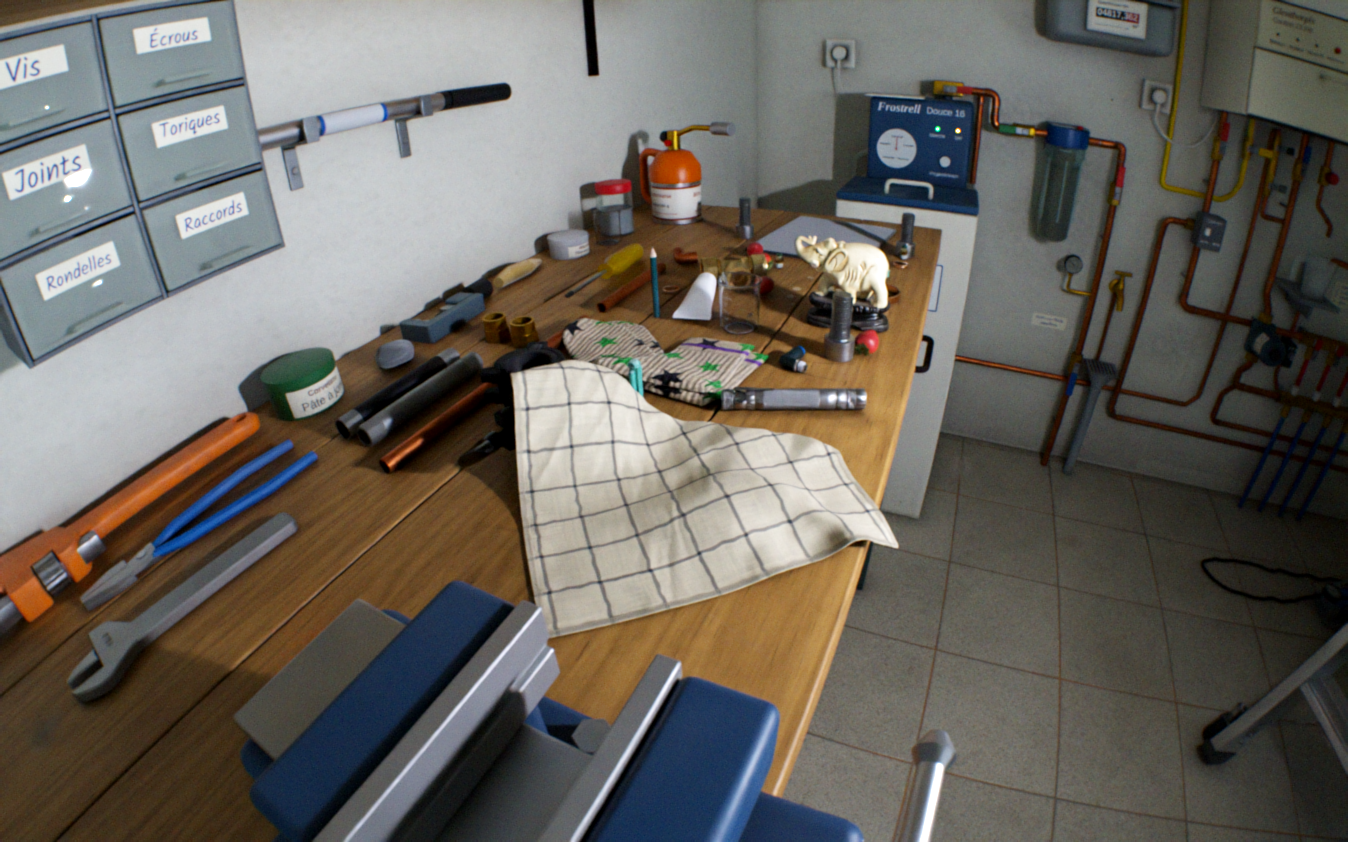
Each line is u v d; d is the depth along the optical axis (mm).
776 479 408
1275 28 756
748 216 947
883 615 1358
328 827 119
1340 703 646
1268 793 769
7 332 286
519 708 182
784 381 549
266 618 325
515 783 169
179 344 472
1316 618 1086
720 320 644
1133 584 1328
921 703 1143
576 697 285
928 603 1374
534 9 797
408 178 685
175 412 480
